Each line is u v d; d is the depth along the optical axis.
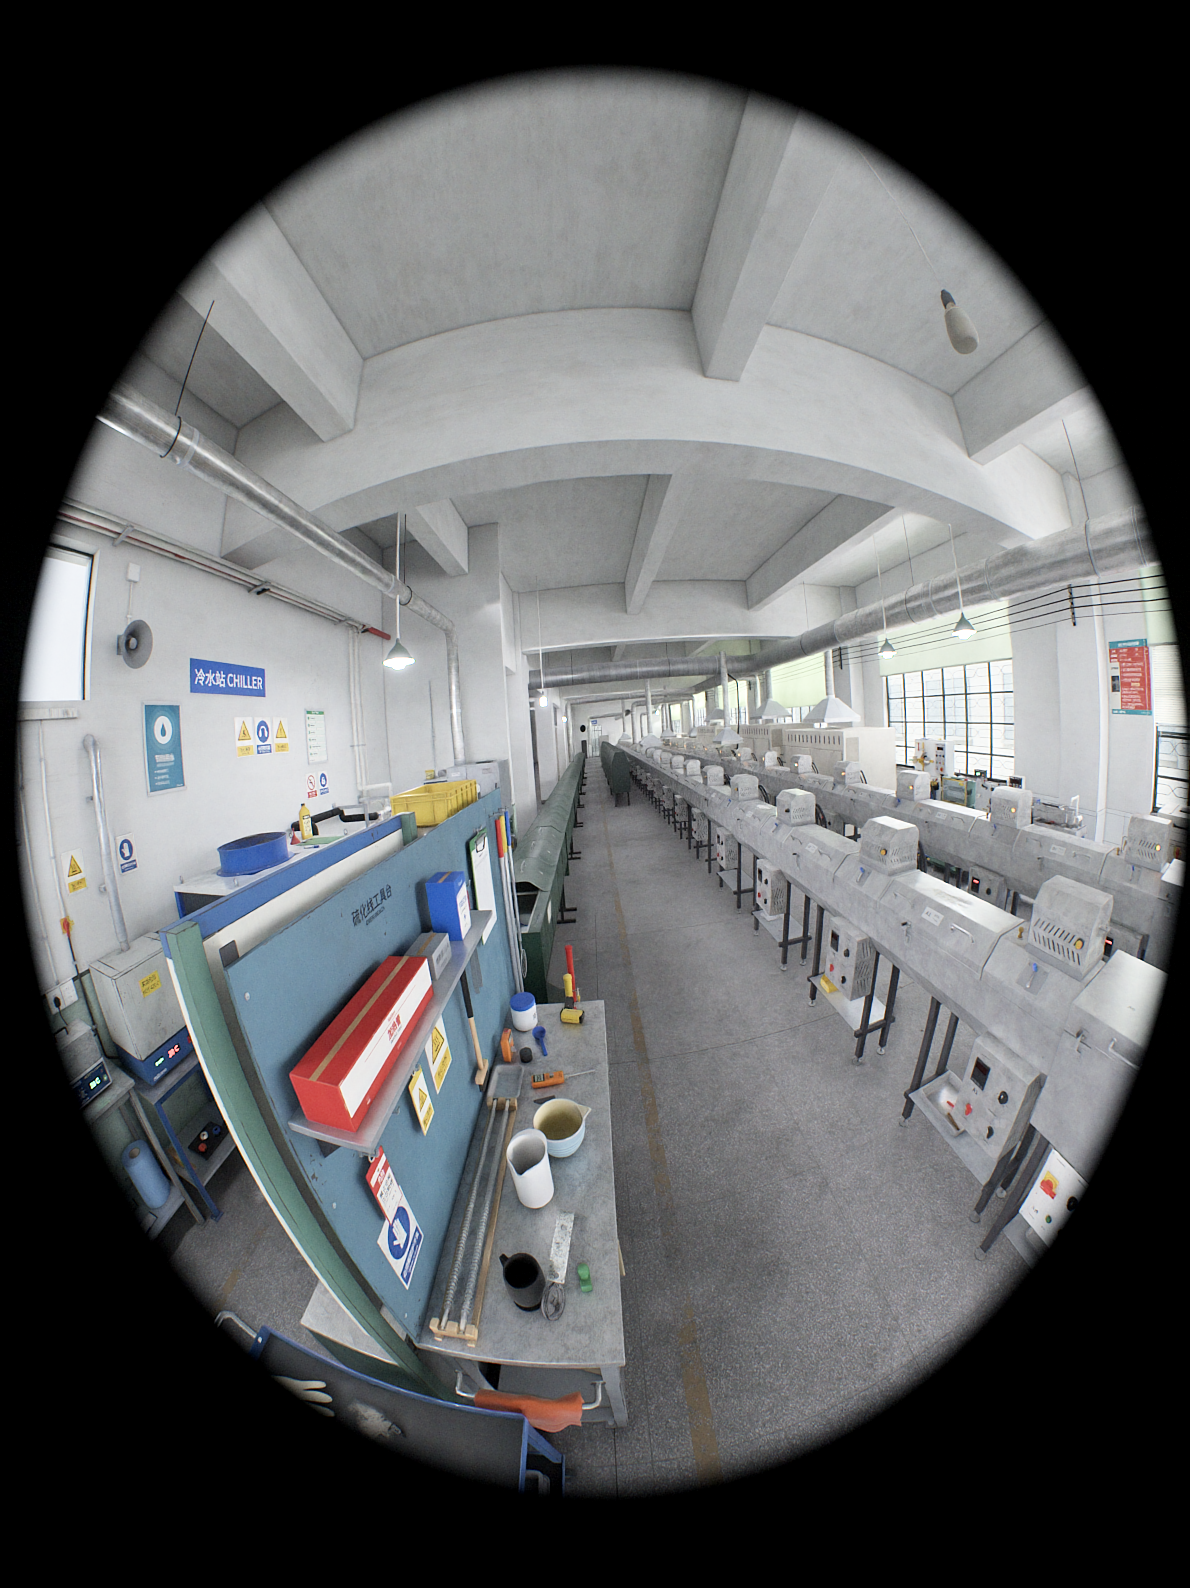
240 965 0.341
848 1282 0.832
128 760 1.186
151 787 1.358
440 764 4.756
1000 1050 0.837
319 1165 0.382
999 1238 0.607
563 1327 0.491
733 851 4.289
